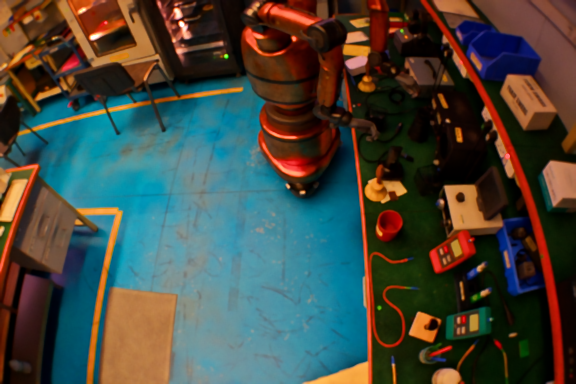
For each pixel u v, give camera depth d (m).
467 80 1.427
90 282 1.838
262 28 1.015
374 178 1.182
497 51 0.917
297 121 1.557
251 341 1.570
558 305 0.498
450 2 1.202
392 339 0.876
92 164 2.408
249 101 2.511
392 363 0.832
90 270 1.886
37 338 1.495
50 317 1.715
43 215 1.468
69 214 1.710
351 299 1.629
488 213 0.901
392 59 1.555
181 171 2.220
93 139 2.580
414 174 1.170
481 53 0.940
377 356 0.856
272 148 1.754
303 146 1.655
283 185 2.052
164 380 1.477
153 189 2.170
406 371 0.815
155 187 2.177
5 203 1.250
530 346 0.757
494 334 0.815
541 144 0.727
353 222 1.861
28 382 1.320
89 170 2.377
